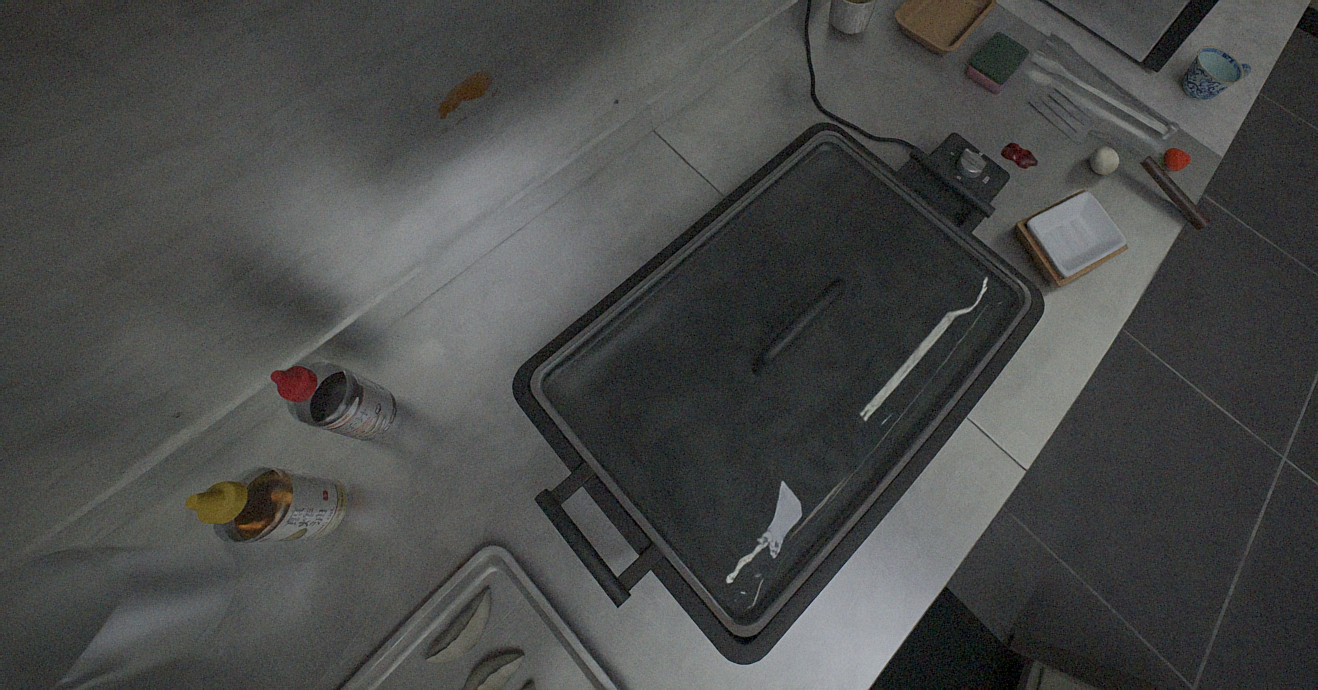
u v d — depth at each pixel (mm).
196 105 410
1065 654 1040
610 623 568
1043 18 1053
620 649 556
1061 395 702
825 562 543
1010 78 958
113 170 394
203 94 409
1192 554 1334
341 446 648
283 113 465
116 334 470
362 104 518
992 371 647
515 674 539
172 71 384
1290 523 1372
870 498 561
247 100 436
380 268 664
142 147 399
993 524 1372
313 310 624
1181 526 1366
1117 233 772
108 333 464
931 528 622
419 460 645
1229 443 1471
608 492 574
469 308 747
